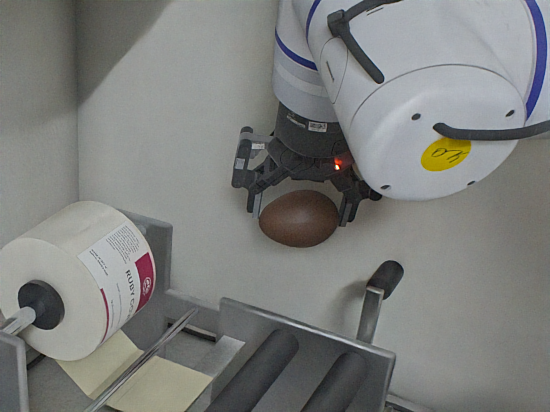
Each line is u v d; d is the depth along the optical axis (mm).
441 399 955
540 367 872
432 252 880
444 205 850
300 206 810
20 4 901
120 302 727
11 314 775
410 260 898
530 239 817
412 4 505
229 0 878
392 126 479
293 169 764
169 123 990
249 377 742
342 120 528
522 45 500
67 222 735
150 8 934
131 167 1052
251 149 763
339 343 780
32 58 947
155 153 1021
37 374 990
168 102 977
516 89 478
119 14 960
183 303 865
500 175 806
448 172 511
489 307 873
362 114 498
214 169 984
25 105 963
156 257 857
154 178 1040
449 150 495
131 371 765
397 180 512
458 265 871
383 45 498
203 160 987
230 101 932
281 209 818
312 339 795
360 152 503
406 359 957
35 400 930
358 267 937
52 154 1040
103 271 709
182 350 1032
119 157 1055
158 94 980
